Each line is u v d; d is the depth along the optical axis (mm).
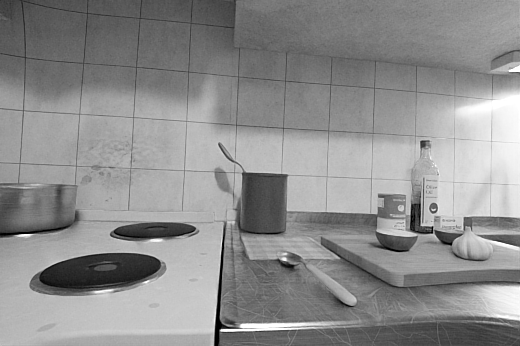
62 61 796
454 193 949
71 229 642
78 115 798
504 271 412
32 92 783
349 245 517
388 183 918
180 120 835
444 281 387
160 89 830
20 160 775
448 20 670
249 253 492
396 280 373
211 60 852
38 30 791
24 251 459
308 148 885
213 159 845
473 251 436
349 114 906
